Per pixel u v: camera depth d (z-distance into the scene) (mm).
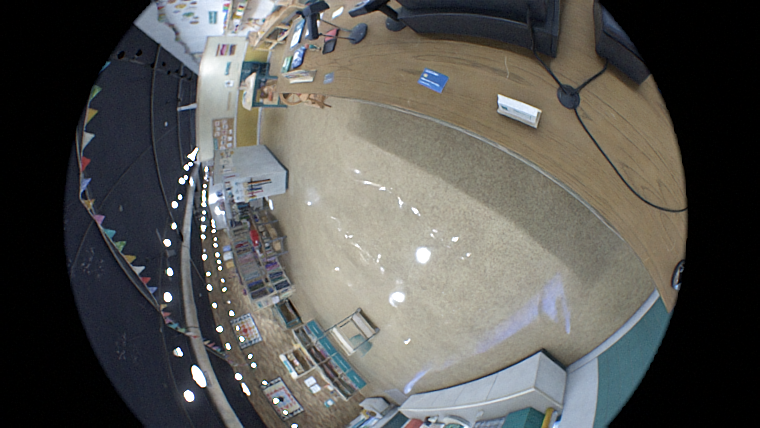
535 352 958
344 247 2733
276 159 4124
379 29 435
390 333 2474
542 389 559
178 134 4965
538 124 257
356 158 2081
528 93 246
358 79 575
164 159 3587
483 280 1328
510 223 1096
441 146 1344
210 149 4363
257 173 3264
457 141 1238
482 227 1264
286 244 5228
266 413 3362
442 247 1564
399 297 2128
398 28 383
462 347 1583
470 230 1342
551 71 180
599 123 141
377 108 1678
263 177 3327
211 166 14461
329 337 4915
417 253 1783
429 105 431
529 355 1006
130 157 1333
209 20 1142
